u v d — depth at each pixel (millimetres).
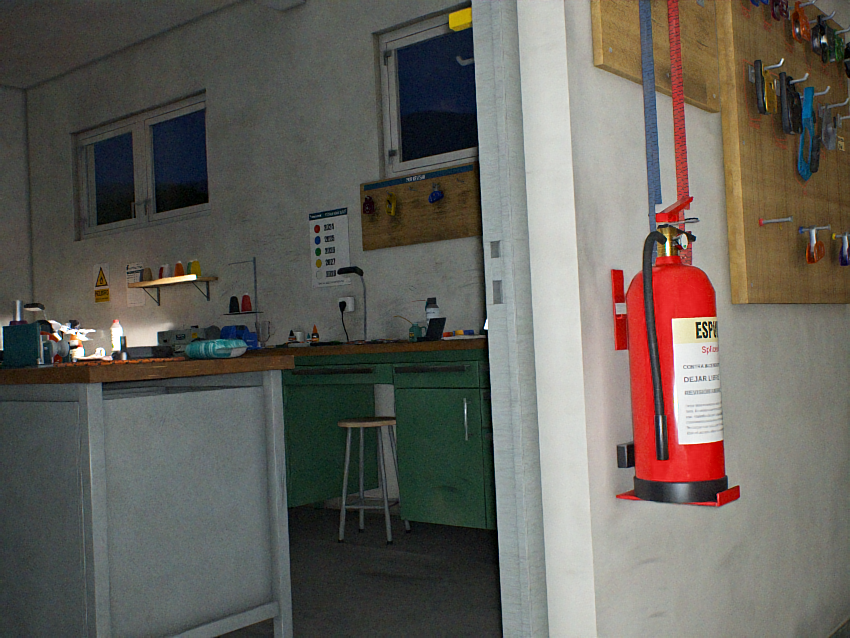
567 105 1540
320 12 5211
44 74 6906
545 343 1572
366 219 4988
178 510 2464
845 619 2560
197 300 5937
